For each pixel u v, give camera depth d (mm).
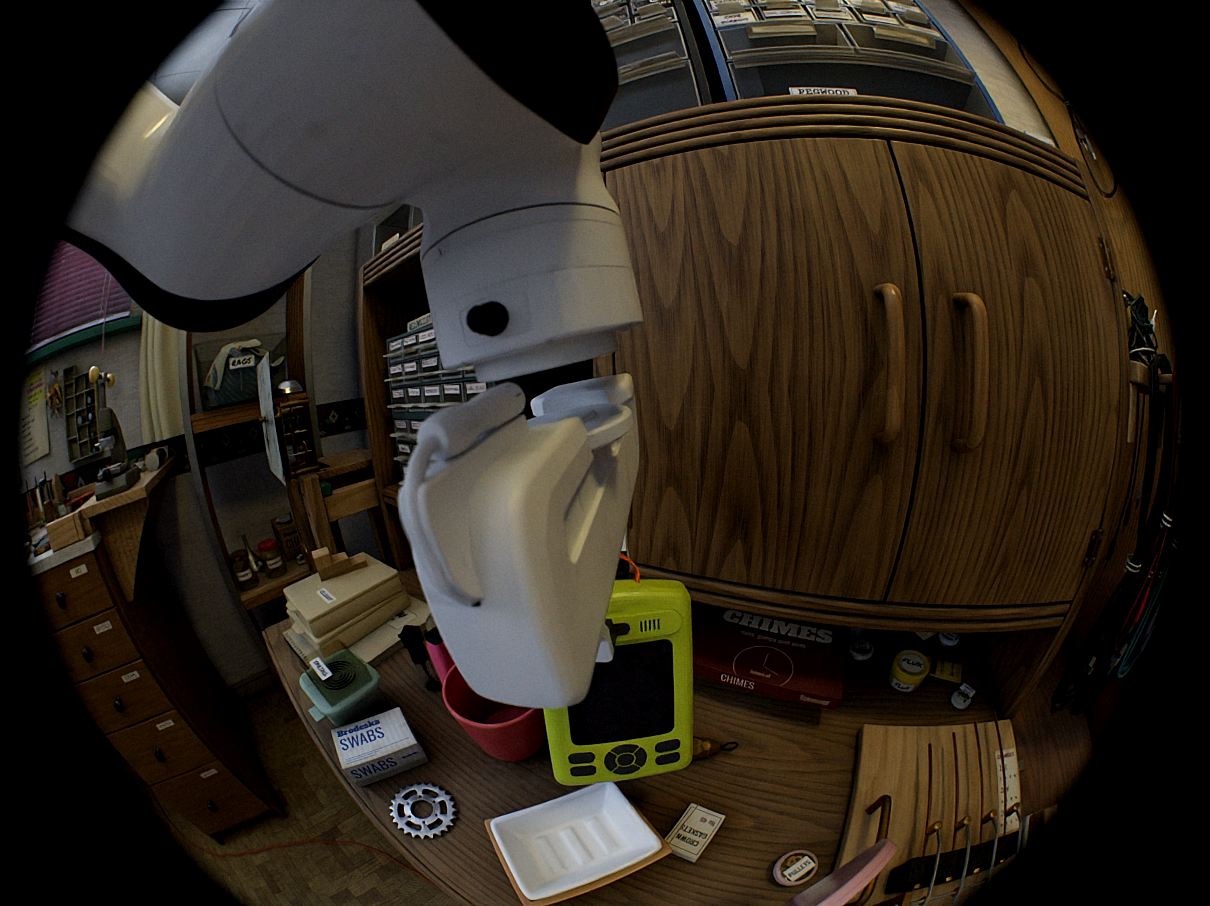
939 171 128
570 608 91
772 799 200
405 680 373
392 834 154
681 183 243
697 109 212
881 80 144
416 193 83
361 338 559
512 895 118
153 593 350
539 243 101
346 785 192
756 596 285
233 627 725
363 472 831
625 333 301
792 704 315
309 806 402
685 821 189
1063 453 113
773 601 278
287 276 85
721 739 289
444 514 69
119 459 244
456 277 106
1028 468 139
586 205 108
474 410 86
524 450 97
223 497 760
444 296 111
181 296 51
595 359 322
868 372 208
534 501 82
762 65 190
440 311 116
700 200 240
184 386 429
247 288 71
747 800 207
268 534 915
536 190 96
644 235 271
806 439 243
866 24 94
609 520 149
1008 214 102
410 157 54
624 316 123
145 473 358
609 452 180
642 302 287
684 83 254
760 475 267
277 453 464
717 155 221
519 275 103
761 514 272
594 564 119
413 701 339
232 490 793
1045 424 124
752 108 190
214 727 320
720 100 265
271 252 61
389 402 622
